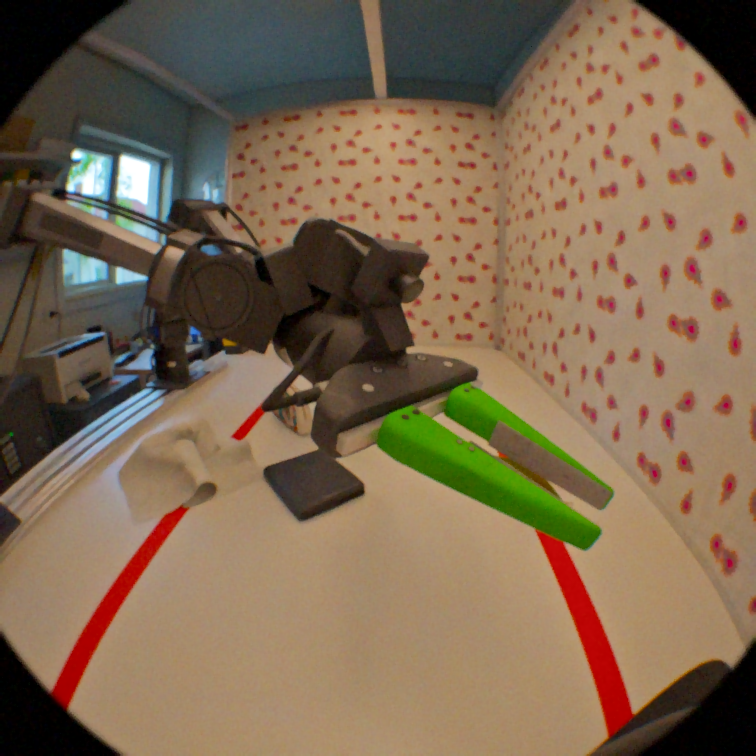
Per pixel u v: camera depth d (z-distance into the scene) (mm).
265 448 512
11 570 153
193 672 163
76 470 364
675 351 320
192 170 2290
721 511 206
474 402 197
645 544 277
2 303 780
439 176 982
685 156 218
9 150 366
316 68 1851
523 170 787
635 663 144
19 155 441
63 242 150
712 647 101
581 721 111
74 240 153
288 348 233
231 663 182
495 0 852
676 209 274
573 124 472
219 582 263
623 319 440
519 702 149
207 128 2163
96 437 460
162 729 94
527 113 672
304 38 1391
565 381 652
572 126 478
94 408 1027
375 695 170
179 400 686
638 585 227
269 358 1017
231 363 969
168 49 1044
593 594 235
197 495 378
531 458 173
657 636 159
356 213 1035
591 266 524
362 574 290
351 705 160
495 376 855
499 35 1252
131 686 123
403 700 165
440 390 207
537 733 115
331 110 914
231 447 443
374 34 499
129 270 182
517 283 936
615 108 322
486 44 1404
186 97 1860
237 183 1005
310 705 157
